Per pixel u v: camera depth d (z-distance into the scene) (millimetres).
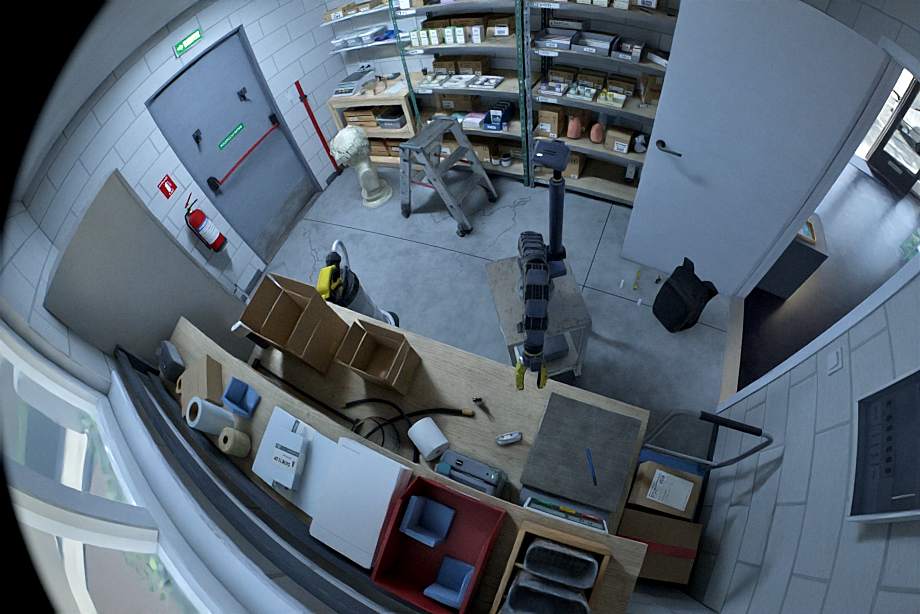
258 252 2410
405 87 2216
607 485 1000
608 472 1016
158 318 683
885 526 530
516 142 2755
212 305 947
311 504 565
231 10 842
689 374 2166
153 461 334
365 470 564
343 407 1112
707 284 1918
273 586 303
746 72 1049
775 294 2444
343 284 1624
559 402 1104
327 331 1131
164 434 397
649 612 1006
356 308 1771
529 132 2307
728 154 1464
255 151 1935
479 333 2254
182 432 589
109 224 364
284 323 1183
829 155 1171
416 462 1063
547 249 1394
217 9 717
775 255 1937
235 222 2032
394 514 500
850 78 797
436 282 2413
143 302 598
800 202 1527
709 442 1986
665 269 2442
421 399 1152
